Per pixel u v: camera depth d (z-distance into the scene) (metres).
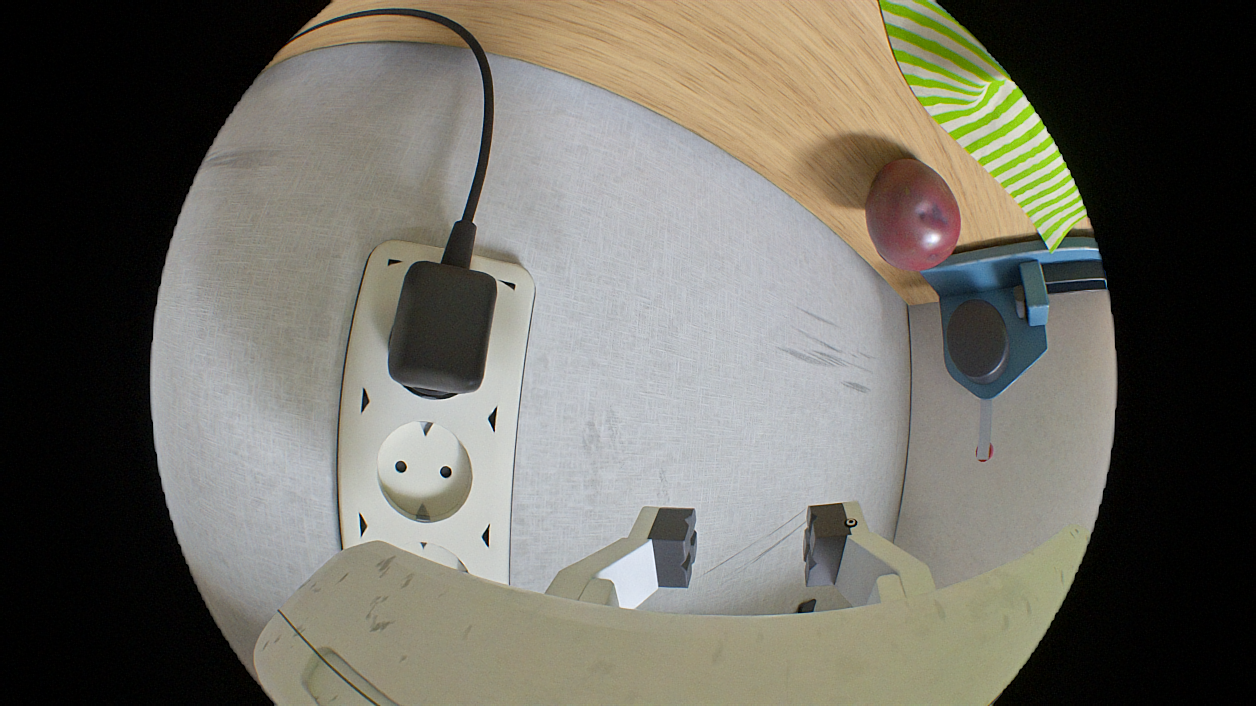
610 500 0.177
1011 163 0.098
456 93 0.136
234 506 0.076
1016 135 0.070
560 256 0.168
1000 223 0.165
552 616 0.056
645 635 0.050
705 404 0.210
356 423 0.111
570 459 0.167
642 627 0.052
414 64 0.119
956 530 0.317
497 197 0.151
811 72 0.124
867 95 0.124
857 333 0.323
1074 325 0.171
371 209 0.120
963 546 0.299
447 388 0.109
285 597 0.084
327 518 0.107
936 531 0.344
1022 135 0.064
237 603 0.058
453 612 0.055
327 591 0.053
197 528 0.051
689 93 0.161
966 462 0.328
